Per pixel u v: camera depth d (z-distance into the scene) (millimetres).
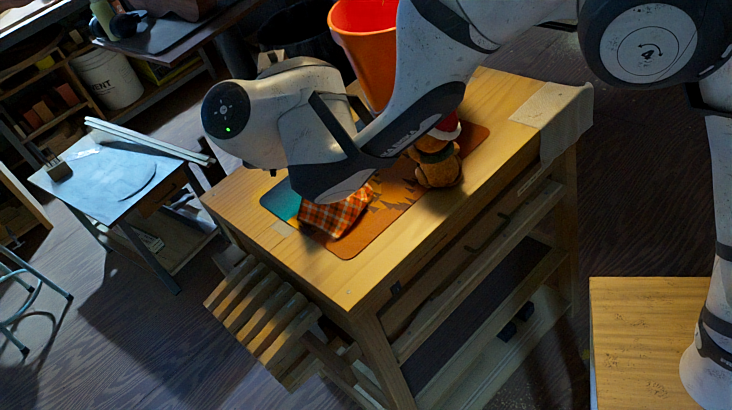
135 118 3551
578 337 1676
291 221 1160
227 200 1279
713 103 525
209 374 1962
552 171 1357
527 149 1149
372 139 620
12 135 2972
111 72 3207
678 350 901
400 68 575
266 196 1244
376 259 1023
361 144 632
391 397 1197
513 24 519
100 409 1987
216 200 1291
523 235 1296
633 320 958
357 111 722
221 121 661
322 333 1186
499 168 1106
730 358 737
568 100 1188
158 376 2019
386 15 1260
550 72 2660
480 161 1132
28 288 2556
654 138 2166
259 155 728
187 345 2085
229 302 1228
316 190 676
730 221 579
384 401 1370
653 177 2031
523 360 1592
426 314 1183
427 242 1037
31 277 2660
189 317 2184
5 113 3068
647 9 418
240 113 653
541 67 2709
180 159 2136
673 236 1832
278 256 1101
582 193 2071
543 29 2947
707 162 2010
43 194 3192
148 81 3525
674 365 886
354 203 1084
